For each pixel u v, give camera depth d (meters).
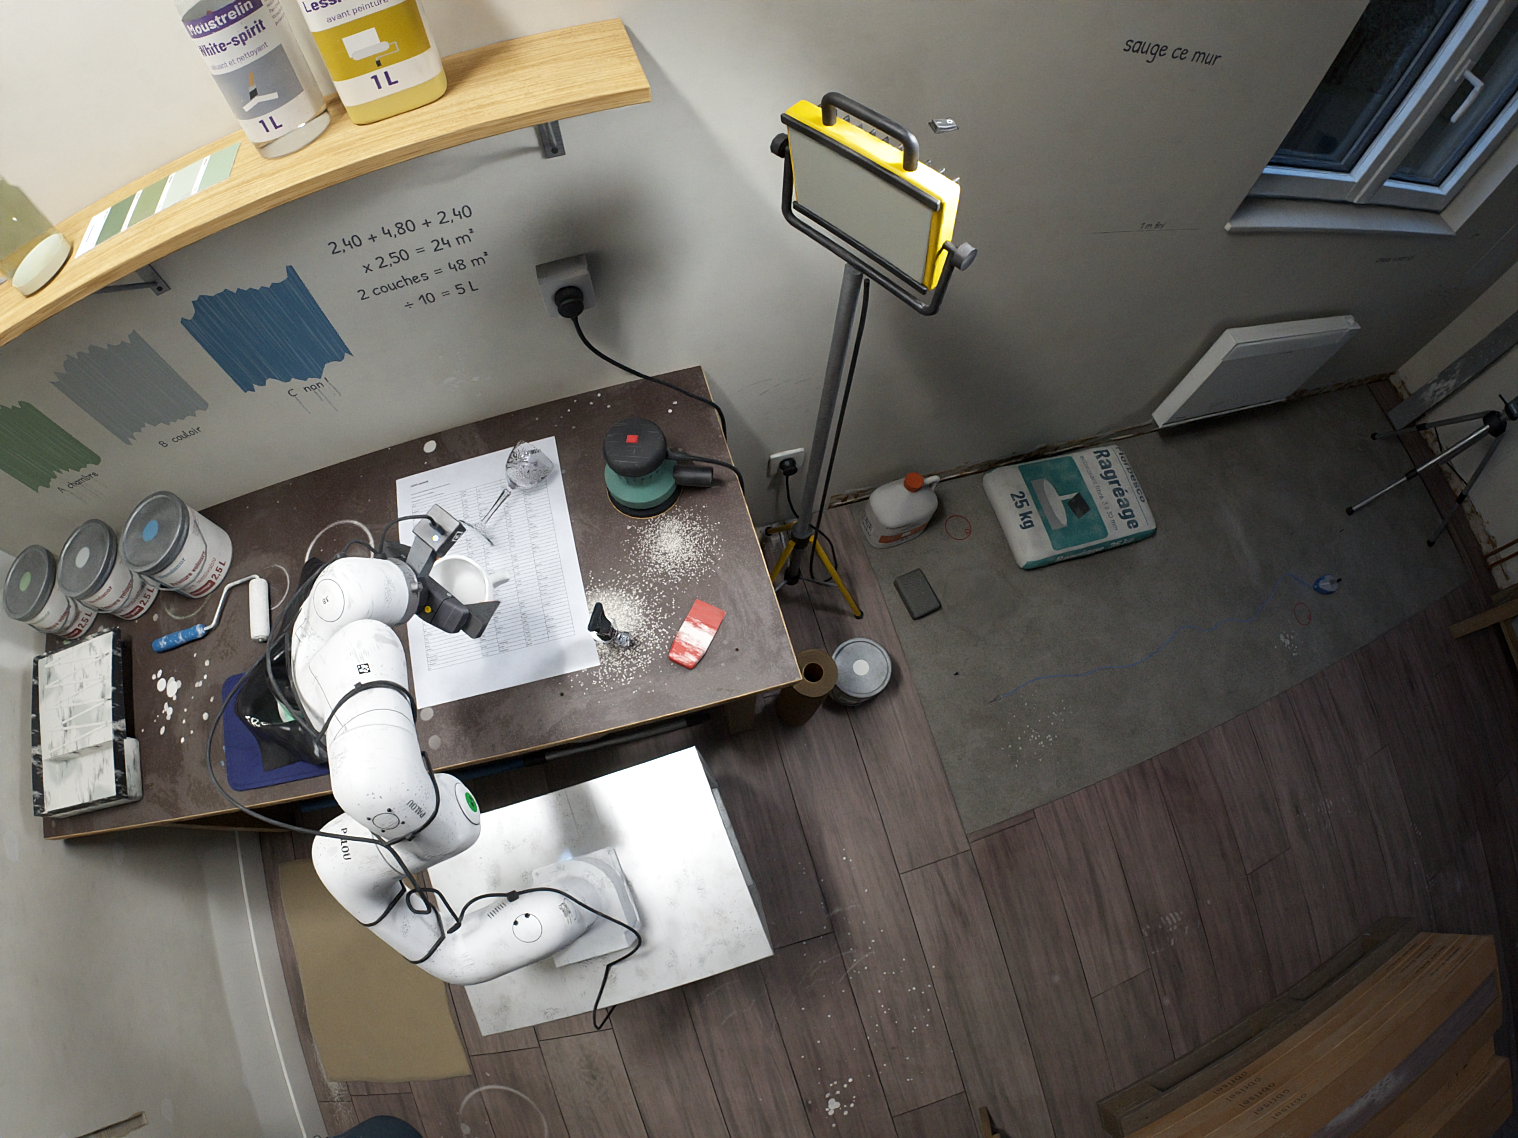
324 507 1.084
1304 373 1.754
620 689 0.975
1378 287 1.476
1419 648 1.797
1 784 0.793
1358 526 1.996
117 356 0.709
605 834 0.920
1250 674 1.789
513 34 0.557
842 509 1.973
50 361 0.652
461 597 0.874
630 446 0.962
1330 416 2.184
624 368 1.031
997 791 1.683
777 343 1.202
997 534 1.961
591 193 0.791
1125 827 1.623
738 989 1.486
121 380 0.749
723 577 1.041
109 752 0.898
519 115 0.500
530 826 0.921
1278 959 1.445
